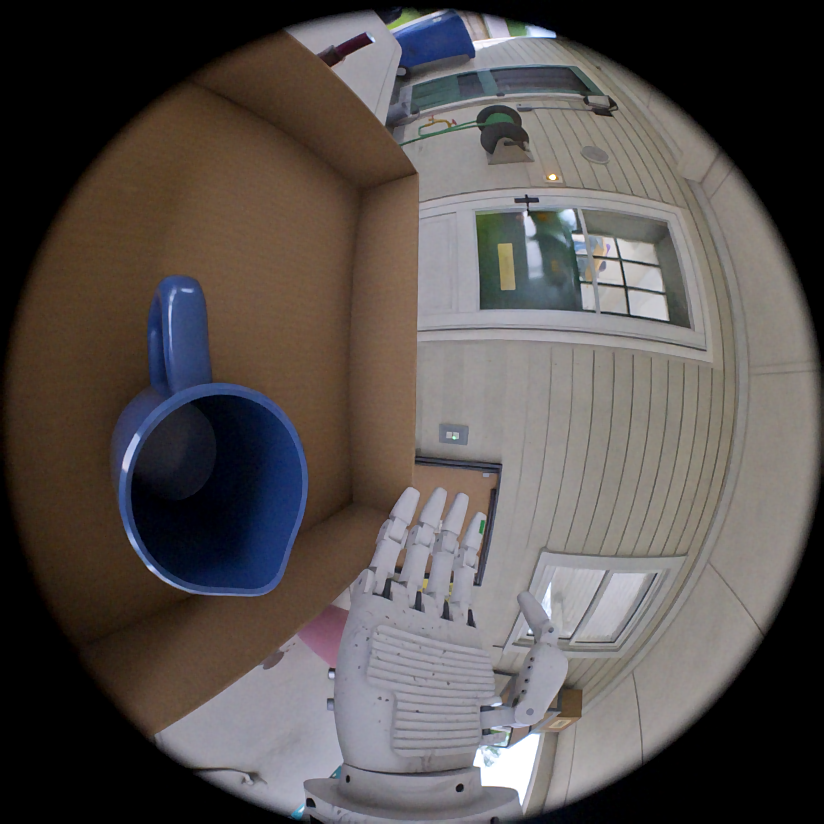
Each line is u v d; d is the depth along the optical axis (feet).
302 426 0.595
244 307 0.402
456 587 0.446
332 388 0.686
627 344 2.933
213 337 0.353
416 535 0.474
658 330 2.571
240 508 0.307
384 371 0.688
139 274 0.188
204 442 0.343
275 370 0.503
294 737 0.389
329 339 0.650
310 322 0.577
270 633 0.273
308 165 0.414
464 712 0.176
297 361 0.558
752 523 1.178
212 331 0.349
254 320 0.430
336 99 0.225
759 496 1.160
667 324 2.476
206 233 0.273
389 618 0.287
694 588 2.139
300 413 0.585
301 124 0.284
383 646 0.232
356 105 0.255
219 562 0.208
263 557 0.242
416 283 0.613
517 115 2.141
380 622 0.273
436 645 0.268
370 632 0.254
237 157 0.242
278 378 0.513
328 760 0.491
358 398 0.739
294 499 0.270
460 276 3.963
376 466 0.744
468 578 0.462
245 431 0.329
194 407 0.321
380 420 0.715
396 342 0.661
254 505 0.300
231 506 0.316
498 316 3.785
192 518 0.276
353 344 0.722
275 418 0.237
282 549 0.242
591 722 2.363
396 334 0.657
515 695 0.219
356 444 0.766
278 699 0.412
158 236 0.191
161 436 0.266
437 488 0.558
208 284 0.316
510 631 4.245
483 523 0.563
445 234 3.984
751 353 1.454
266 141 0.274
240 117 0.177
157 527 0.199
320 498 0.667
